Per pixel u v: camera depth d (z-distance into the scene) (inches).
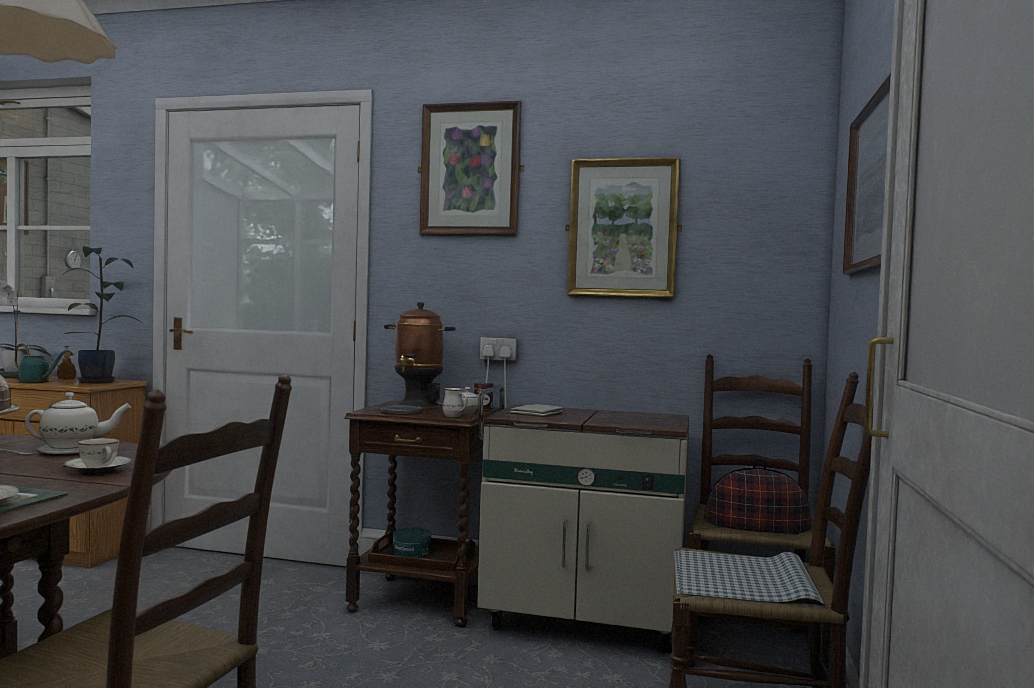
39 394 128.92
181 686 54.75
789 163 113.15
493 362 125.12
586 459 102.26
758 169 114.22
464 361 126.30
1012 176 41.95
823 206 112.23
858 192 93.42
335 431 132.44
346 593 113.56
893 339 63.84
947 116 53.90
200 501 139.43
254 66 133.65
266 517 61.74
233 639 62.79
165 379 140.33
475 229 124.74
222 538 138.59
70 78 143.49
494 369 125.12
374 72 128.33
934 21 58.05
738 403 116.08
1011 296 41.41
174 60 137.43
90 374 132.93
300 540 134.82
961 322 49.21
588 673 96.87
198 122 136.80
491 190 124.01
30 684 54.62
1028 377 38.84
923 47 60.79
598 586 101.63
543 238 122.41
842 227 104.35
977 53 48.32
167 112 138.15
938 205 55.13
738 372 115.92
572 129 120.68
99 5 139.96
